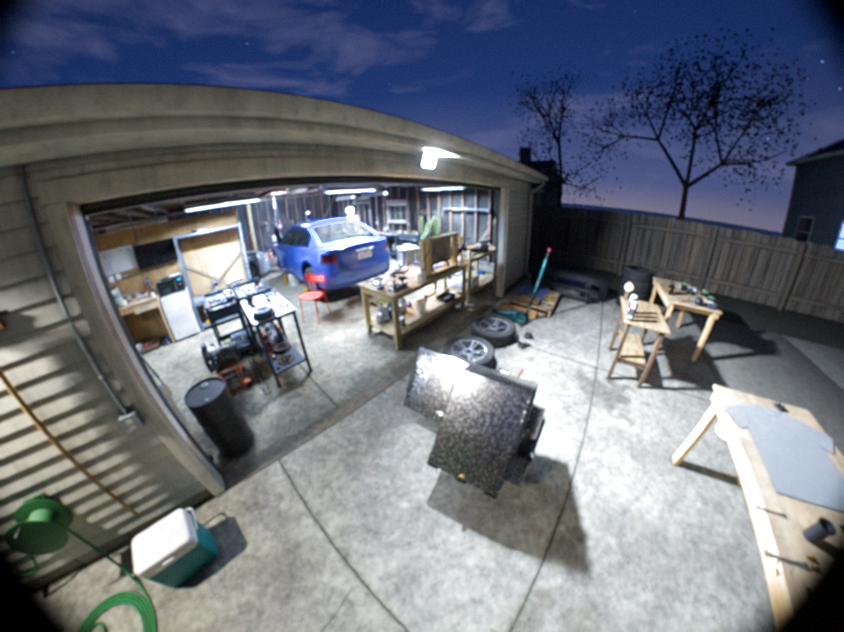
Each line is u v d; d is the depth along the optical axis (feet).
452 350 9.072
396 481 4.743
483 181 10.358
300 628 1.742
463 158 7.462
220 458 4.644
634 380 6.851
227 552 2.606
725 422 2.451
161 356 8.578
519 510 3.808
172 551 1.827
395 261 25.016
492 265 19.835
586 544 2.796
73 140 1.192
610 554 2.472
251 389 7.464
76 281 1.763
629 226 17.205
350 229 32.807
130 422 2.343
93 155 1.670
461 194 20.142
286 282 19.748
